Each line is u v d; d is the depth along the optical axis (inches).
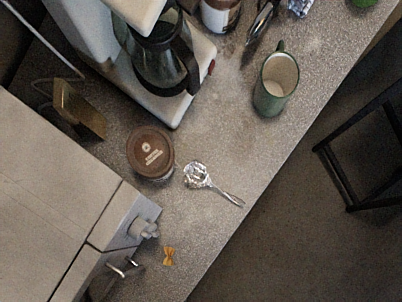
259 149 25.33
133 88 21.88
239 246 62.84
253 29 20.46
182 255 27.12
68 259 16.16
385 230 65.15
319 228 63.53
